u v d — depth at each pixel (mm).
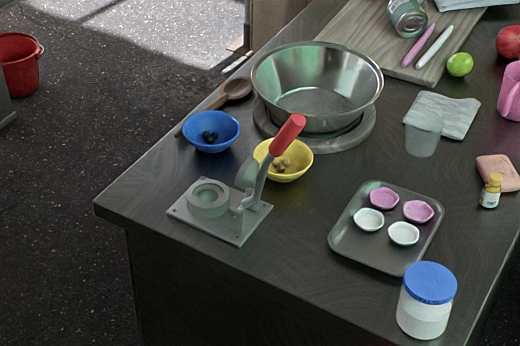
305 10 1960
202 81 3103
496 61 1790
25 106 2955
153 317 1621
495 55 1808
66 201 2563
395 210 1410
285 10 3007
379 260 1317
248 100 1666
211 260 1330
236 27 3421
